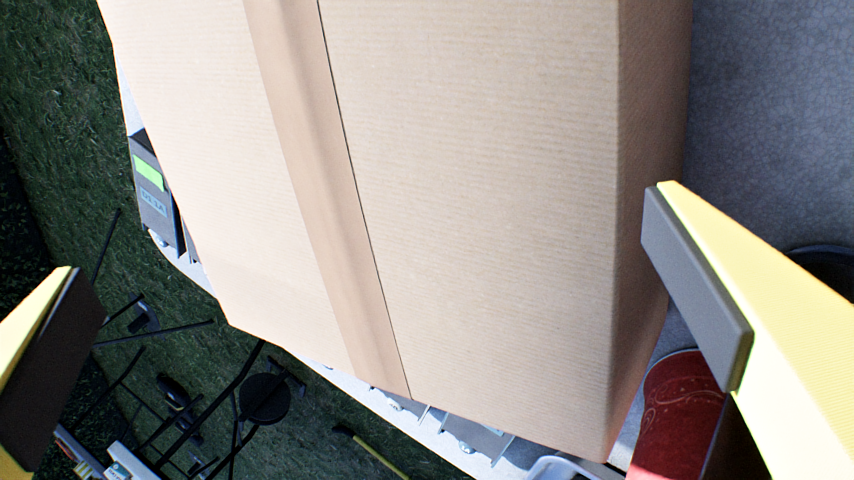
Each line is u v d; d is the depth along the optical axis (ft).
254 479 12.692
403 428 1.629
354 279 0.741
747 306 0.210
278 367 7.930
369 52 0.531
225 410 10.663
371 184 0.631
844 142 0.631
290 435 9.389
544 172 0.511
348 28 0.527
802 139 0.659
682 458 0.796
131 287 9.447
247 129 0.686
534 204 0.537
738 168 0.727
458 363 0.740
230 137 0.714
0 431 0.209
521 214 0.551
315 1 0.526
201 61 0.659
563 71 0.447
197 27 0.629
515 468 1.447
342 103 0.584
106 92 6.379
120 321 11.237
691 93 0.706
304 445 9.405
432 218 0.613
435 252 0.641
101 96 6.496
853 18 0.552
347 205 0.668
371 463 8.249
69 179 8.528
